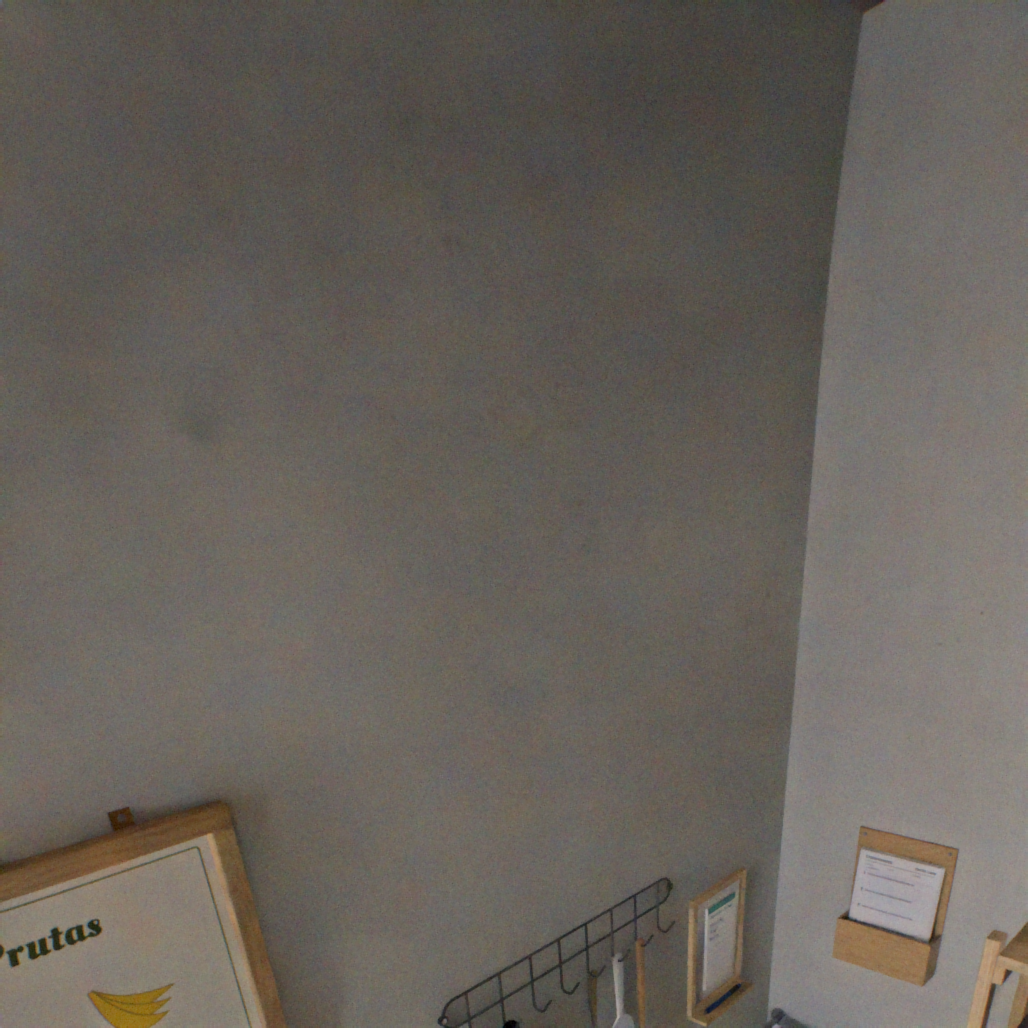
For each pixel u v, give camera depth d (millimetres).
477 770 1051
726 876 1612
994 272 1189
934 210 1207
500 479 951
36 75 633
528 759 1113
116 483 680
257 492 758
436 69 800
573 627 1105
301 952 936
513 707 1066
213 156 692
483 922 1139
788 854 1746
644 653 1230
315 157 739
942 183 1195
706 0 1008
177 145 678
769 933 1833
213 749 796
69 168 642
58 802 711
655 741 1312
